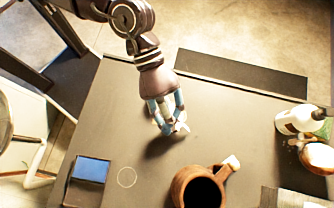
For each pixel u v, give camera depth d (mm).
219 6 1892
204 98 667
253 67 1711
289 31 1839
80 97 1319
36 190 948
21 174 1073
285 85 1673
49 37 1725
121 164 596
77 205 557
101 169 577
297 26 1858
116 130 625
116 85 669
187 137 627
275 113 661
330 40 1823
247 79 1676
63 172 583
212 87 680
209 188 555
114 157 601
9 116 524
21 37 1715
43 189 990
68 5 361
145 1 353
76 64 1387
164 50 1731
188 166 525
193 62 1703
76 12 354
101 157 600
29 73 1122
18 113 1122
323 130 618
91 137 616
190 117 646
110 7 324
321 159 558
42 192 941
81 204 558
